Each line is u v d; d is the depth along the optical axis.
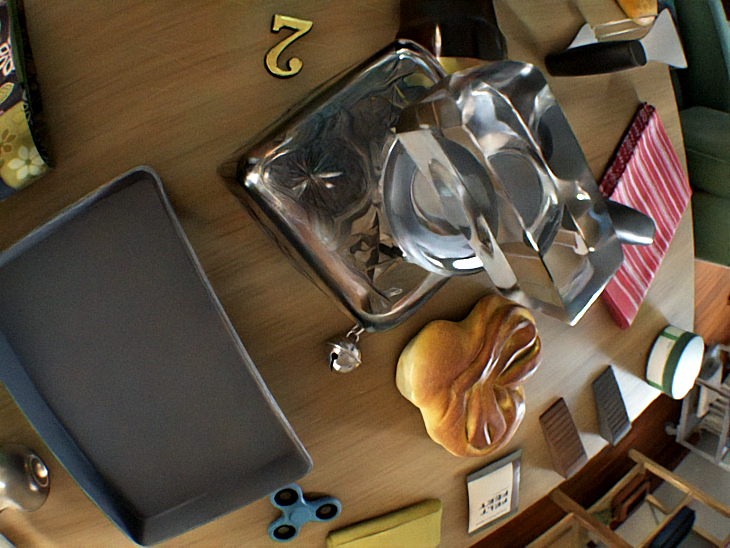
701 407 1.795
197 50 0.276
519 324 0.380
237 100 0.295
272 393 0.352
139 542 0.301
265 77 0.298
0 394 0.265
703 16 0.759
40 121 0.237
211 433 0.336
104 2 0.238
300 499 0.372
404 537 0.417
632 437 1.919
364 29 0.315
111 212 0.276
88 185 0.268
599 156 0.430
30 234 0.230
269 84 0.300
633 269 0.471
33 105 0.233
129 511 0.319
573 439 0.485
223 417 0.337
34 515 0.288
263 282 0.331
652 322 0.533
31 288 0.261
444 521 0.461
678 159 0.494
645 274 0.481
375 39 0.320
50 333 0.273
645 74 0.440
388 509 0.425
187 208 0.299
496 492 0.466
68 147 0.256
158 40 0.263
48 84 0.238
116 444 0.307
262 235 0.323
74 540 0.308
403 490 0.425
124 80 0.261
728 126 0.722
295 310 0.344
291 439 0.361
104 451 0.304
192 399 0.324
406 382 0.380
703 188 0.713
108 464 0.307
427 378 0.359
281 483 0.336
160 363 0.310
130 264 0.288
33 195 0.253
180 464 0.331
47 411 0.278
